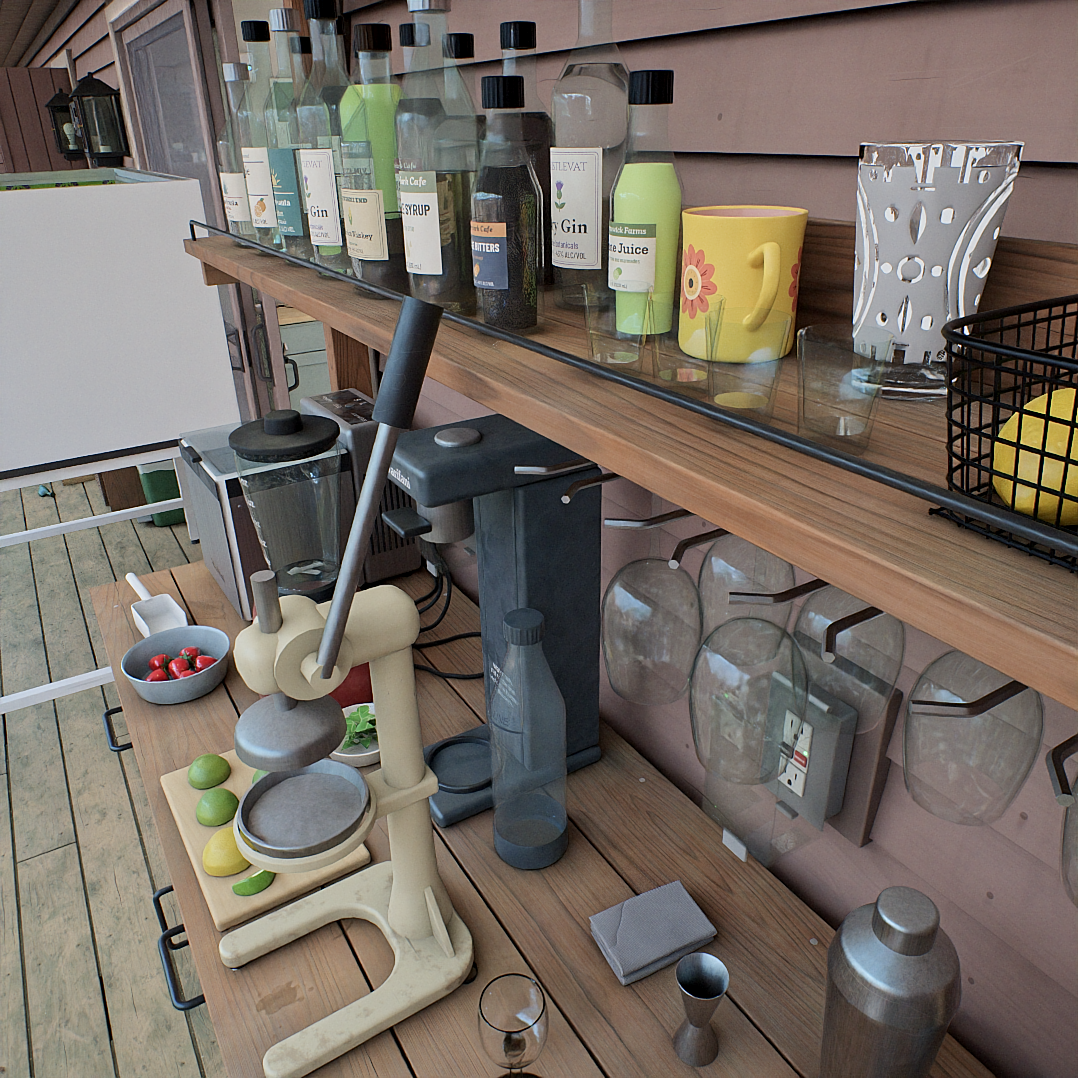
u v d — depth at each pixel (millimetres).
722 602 967
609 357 647
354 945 865
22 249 2056
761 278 589
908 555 347
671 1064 747
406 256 786
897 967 585
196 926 889
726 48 775
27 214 2035
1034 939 711
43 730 2665
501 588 993
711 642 1011
